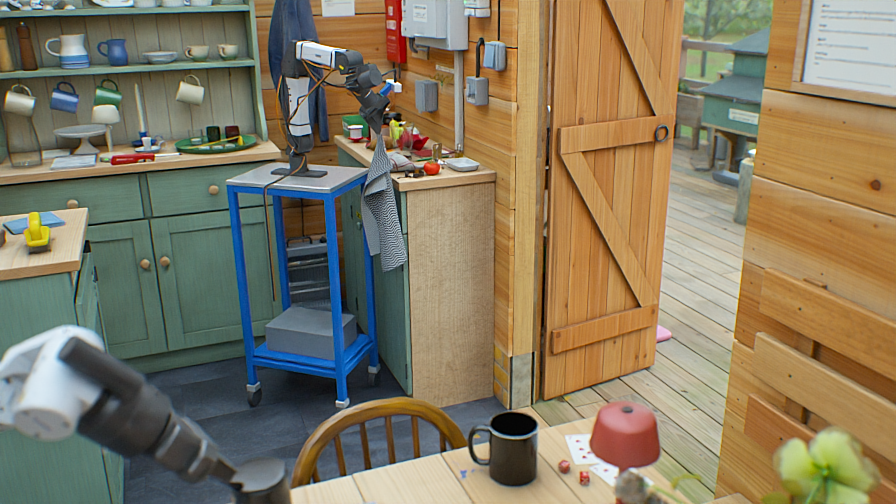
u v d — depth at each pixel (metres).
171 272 3.110
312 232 3.729
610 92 2.683
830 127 1.362
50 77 3.109
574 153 2.660
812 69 1.372
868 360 1.307
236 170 3.082
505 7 2.478
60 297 1.919
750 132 5.651
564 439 1.389
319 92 3.393
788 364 1.480
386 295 2.963
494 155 2.708
